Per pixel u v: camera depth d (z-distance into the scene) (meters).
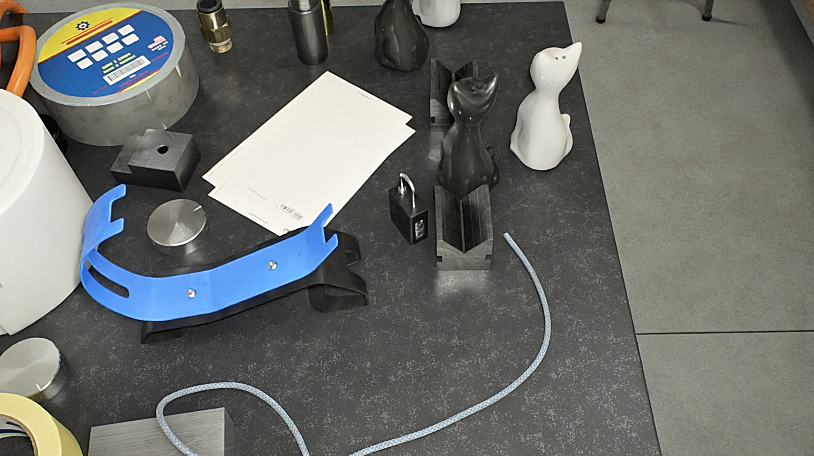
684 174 1.740
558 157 0.578
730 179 1.728
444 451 0.456
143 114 0.600
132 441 0.425
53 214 0.488
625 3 2.127
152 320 0.492
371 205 0.573
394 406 0.474
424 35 0.643
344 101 0.641
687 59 1.979
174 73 0.604
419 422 0.467
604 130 1.830
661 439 1.362
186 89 0.629
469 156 0.536
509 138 0.612
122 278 0.493
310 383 0.485
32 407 0.441
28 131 0.482
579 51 0.517
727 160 1.763
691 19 2.078
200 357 0.498
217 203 0.577
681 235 1.635
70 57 0.611
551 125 0.557
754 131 1.818
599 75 1.949
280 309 0.519
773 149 1.781
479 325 0.508
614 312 0.512
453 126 0.533
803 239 1.622
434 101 0.587
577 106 0.632
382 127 0.621
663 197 1.700
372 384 0.484
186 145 0.577
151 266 0.543
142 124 0.607
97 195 0.584
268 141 0.614
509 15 0.707
